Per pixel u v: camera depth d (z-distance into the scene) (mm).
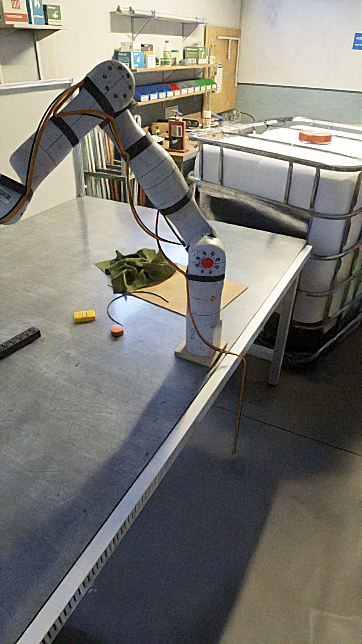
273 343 2515
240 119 5055
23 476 848
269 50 4947
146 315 1357
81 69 2781
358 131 4981
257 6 4765
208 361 1142
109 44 2963
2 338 1238
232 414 2189
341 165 1803
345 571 1533
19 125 1871
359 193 2007
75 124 772
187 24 3855
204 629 1370
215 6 4257
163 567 1537
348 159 2066
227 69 4859
